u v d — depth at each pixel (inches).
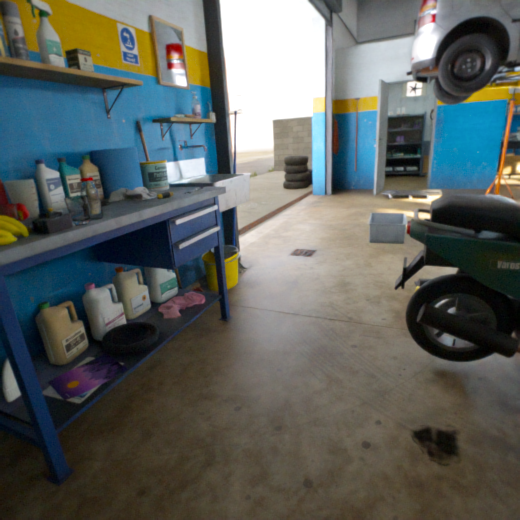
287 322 89.07
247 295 106.42
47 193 62.39
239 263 128.21
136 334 72.55
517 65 138.80
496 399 58.57
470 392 60.63
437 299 64.49
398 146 371.64
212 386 67.05
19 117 62.43
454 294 62.95
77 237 46.69
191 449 53.07
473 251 55.13
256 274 122.80
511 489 43.62
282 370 70.46
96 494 46.68
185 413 60.52
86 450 53.90
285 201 264.96
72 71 61.95
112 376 59.76
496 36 143.23
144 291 82.18
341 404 60.23
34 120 64.96
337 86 282.76
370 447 51.30
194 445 53.77
